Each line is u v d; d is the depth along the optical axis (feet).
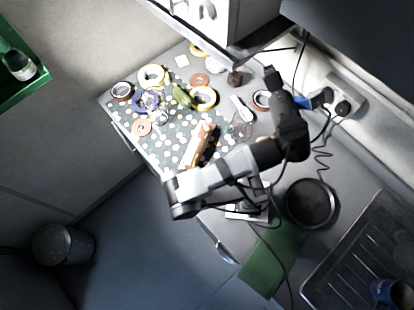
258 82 3.429
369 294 2.374
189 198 1.530
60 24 2.360
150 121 3.204
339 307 2.338
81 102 3.317
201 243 5.438
